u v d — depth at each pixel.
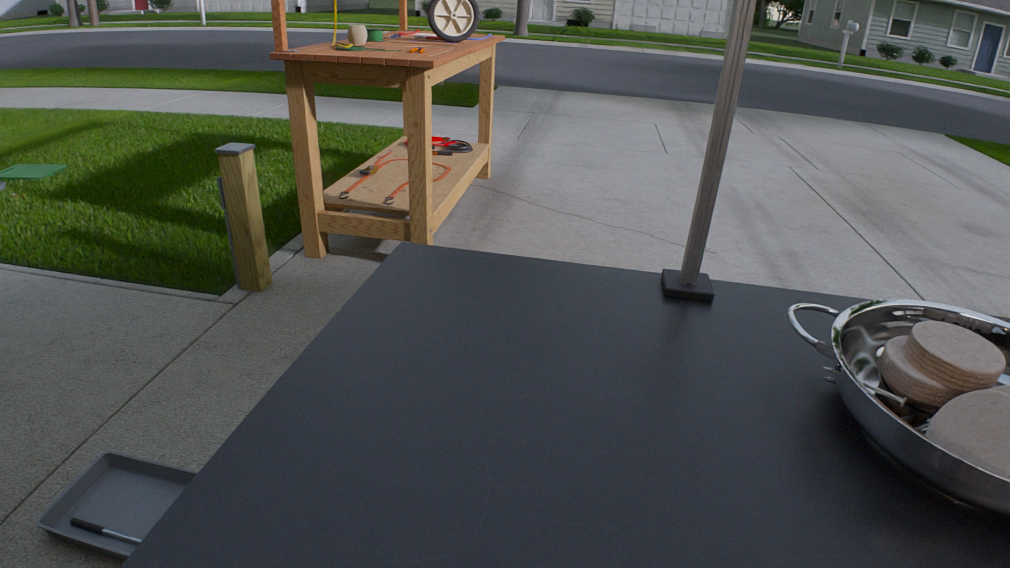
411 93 2.113
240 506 0.384
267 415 0.470
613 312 0.659
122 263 2.335
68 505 1.215
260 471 0.415
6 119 4.774
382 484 0.413
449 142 3.465
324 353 0.555
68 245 2.492
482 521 0.389
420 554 0.362
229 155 1.960
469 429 0.471
